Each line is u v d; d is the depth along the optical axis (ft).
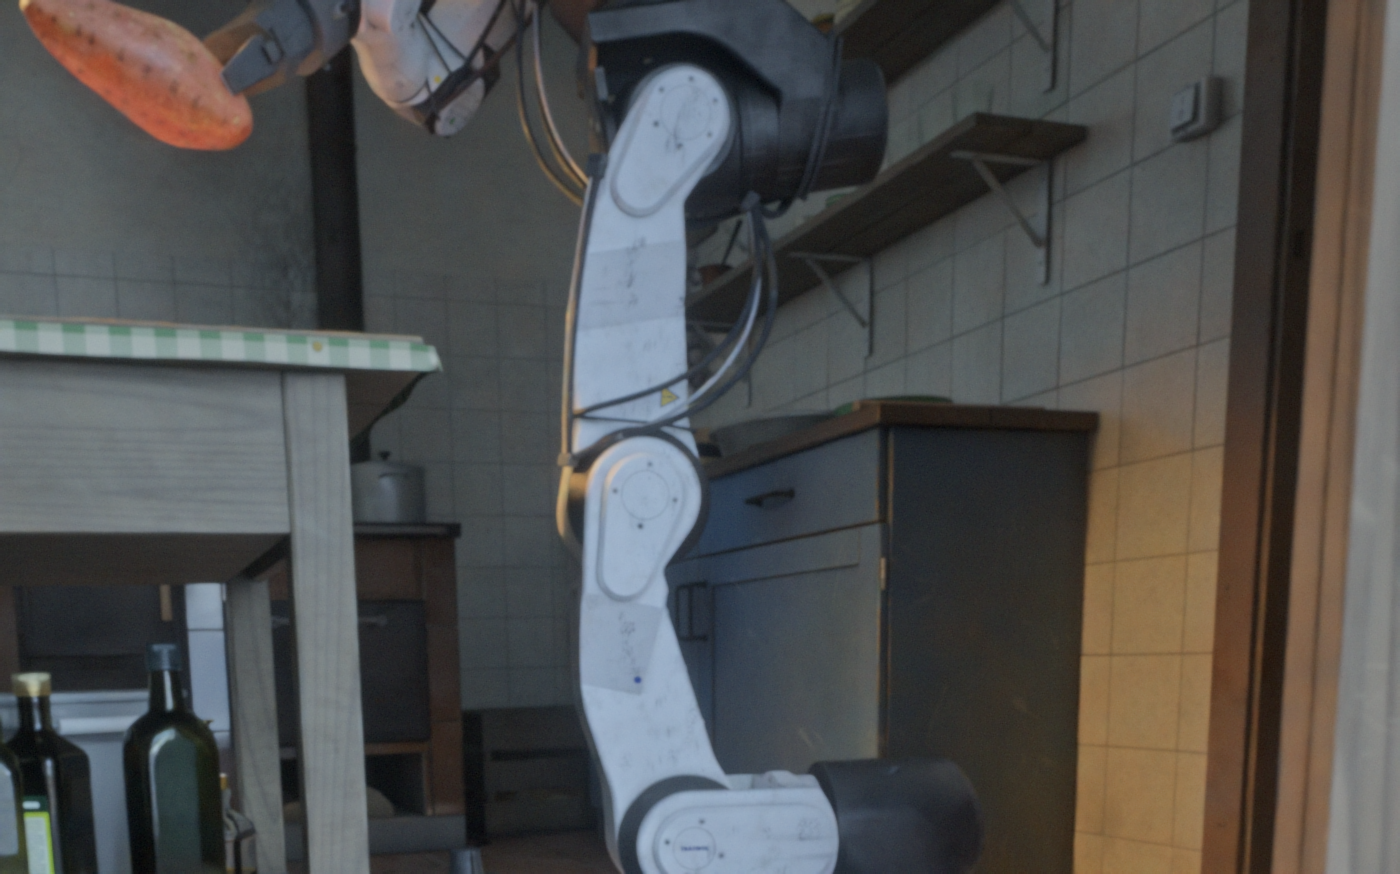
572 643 4.608
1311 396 2.441
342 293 11.550
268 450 3.752
